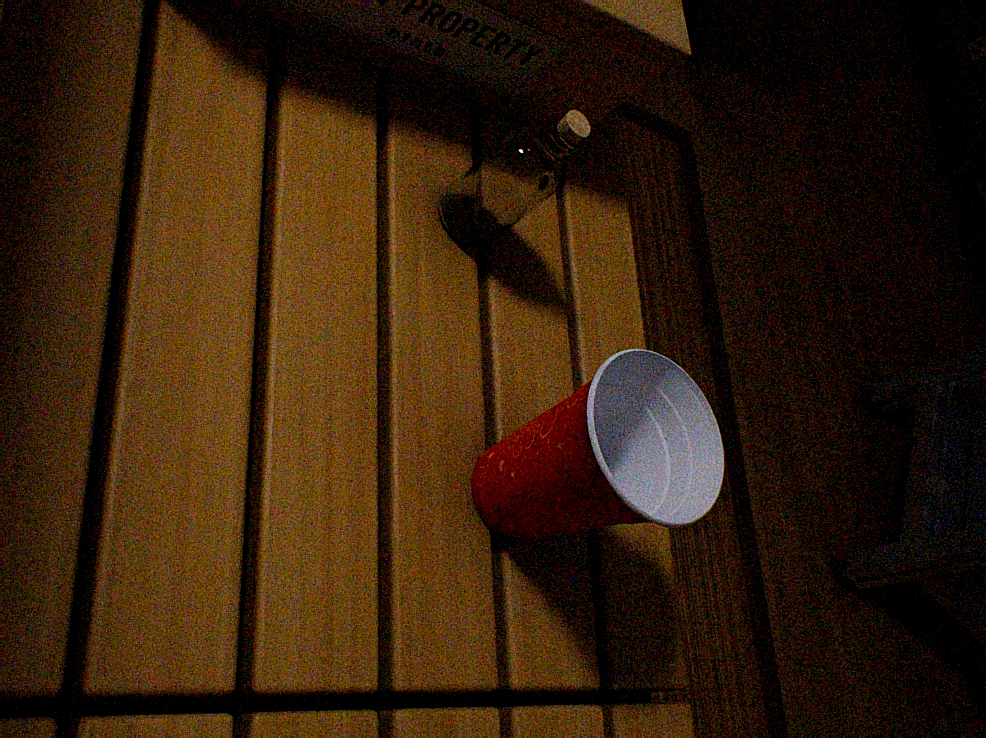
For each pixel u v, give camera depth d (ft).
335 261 1.495
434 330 1.567
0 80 1.267
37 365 1.166
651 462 1.417
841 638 4.200
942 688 4.530
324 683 1.244
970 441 4.513
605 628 1.572
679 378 1.352
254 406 1.378
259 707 1.257
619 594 1.608
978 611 4.104
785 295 4.918
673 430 1.390
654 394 1.381
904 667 4.406
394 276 1.558
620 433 1.453
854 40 6.633
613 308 1.861
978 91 6.832
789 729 3.796
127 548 1.154
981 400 5.855
